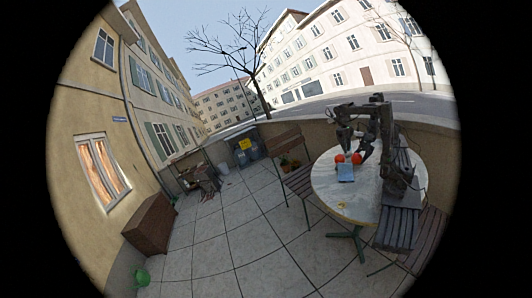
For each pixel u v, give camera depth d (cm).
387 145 18.2
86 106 56.0
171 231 144.9
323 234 77.7
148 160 230.2
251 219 130.6
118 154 137.3
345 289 26.3
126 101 180.7
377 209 21.1
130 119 194.8
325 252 62.0
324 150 119.4
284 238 91.7
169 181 267.9
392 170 19.1
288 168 190.0
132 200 134.3
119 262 39.4
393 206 15.4
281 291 45.6
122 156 147.8
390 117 15.7
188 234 132.4
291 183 96.3
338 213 29.1
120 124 158.7
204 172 210.1
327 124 99.8
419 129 22.0
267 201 150.3
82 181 41.9
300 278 51.0
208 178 212.1
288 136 106.4
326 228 81.4
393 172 18.5
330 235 70.4
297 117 149.3
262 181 200.2
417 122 22.4
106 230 52.2
